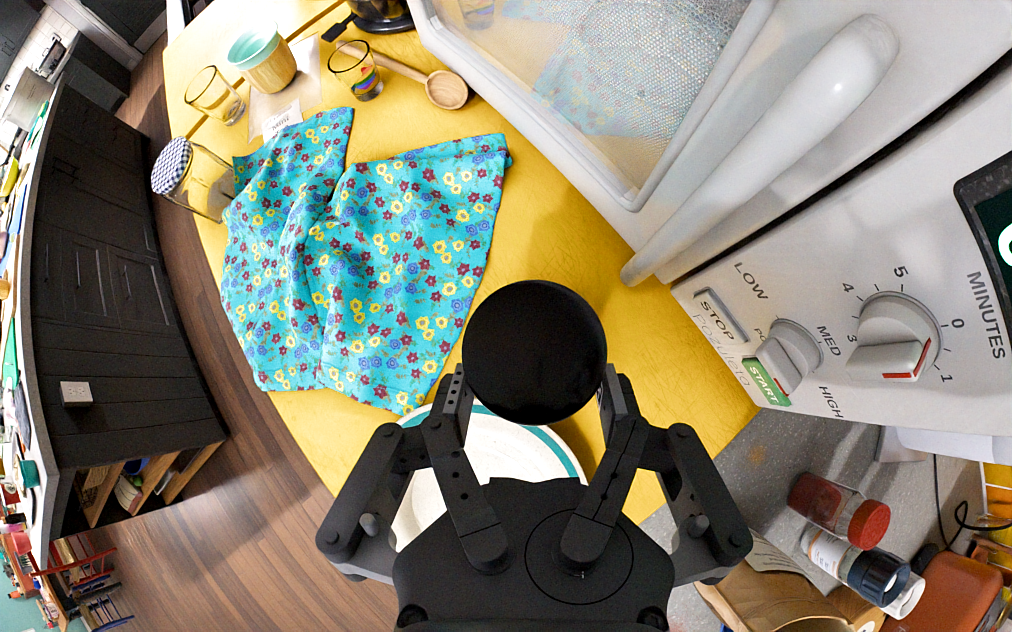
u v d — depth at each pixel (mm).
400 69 332
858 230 95
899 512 245
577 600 75
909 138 60
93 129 971
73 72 1009
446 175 315
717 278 207
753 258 164
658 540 273
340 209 300
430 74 324
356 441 296
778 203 125
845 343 132
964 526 180
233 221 317
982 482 218
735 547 81
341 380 293
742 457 279
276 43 298
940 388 81
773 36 76
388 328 297
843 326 128
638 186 243
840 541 206
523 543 92
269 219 317
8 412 305
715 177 99
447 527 96
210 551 1147
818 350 153
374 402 294
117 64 1577
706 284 223
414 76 329
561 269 307
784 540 261
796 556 256
